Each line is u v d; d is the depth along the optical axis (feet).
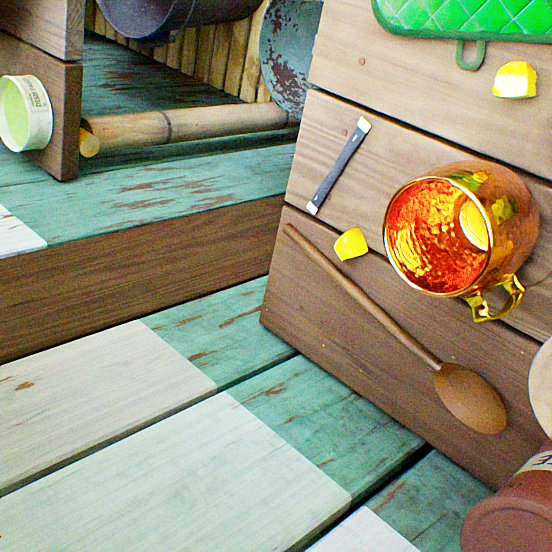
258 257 3.009
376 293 2.088
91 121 3.343
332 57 1.999
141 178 3.533
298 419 2.109
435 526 1.832
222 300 2.636
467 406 1.939
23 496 1.668
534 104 1.626
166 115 3.660
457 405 1.949
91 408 1.979
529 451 1.850
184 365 2.236
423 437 2.092
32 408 1.935
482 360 1.886
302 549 1.921
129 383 2.107
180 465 1.851
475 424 1.911
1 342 2.169
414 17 1.746
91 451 1.874
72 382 2.062
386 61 1.877
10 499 1.653
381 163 1.966
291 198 2.242
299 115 3.174
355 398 2.254
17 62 3.272
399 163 1.924
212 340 2.391
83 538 1.596
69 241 2.850
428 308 1.969
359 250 2.039
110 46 5.978
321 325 2.281
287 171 4.037
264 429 2.039
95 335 2.288
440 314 1.946
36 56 3.140
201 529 1.681
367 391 2.207
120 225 3.026
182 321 2.459
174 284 2.676
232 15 4.488
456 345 1.933
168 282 2.681
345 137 2.033
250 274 2.861
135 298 2.537
